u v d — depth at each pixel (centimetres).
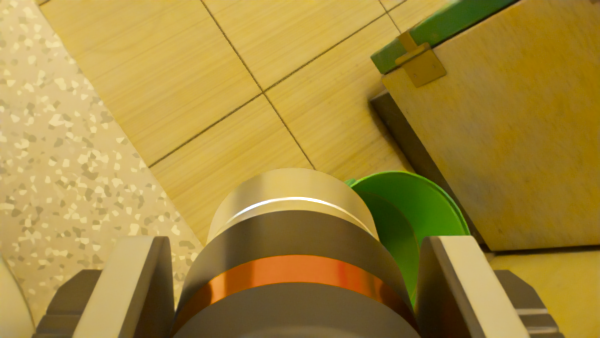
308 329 6.9
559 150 95.3
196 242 23.0
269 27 125.5
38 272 20.9
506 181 109.0
